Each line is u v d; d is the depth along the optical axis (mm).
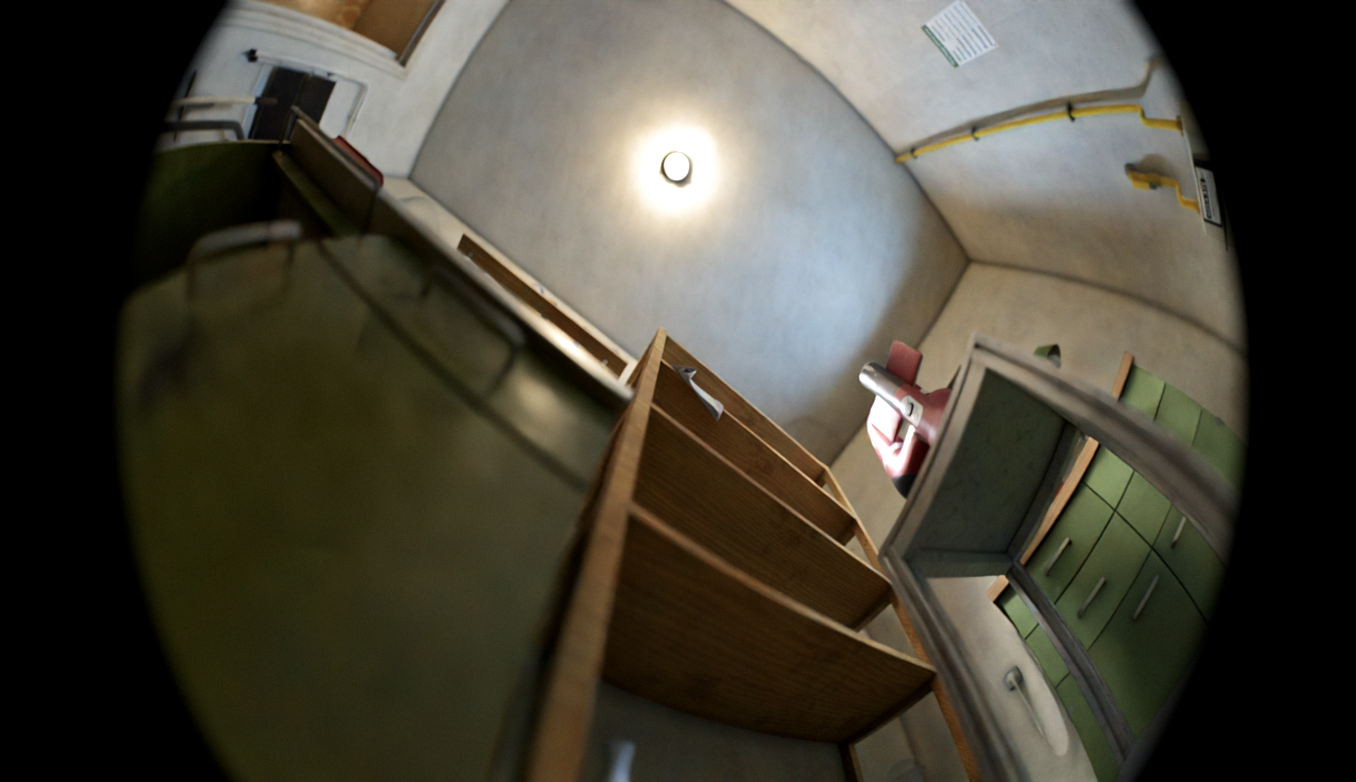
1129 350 590
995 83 692
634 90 1644
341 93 816
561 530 234
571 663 222
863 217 1842
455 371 272
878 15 882
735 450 1119
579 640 244
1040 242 1091
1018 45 454
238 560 53
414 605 123
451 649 122
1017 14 352
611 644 508
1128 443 139
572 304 2035
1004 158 959
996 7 405
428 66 1254
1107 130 317
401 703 84
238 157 158
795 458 1522
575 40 1521
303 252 192
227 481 64
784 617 484
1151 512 234
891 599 877
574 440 328
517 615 162
